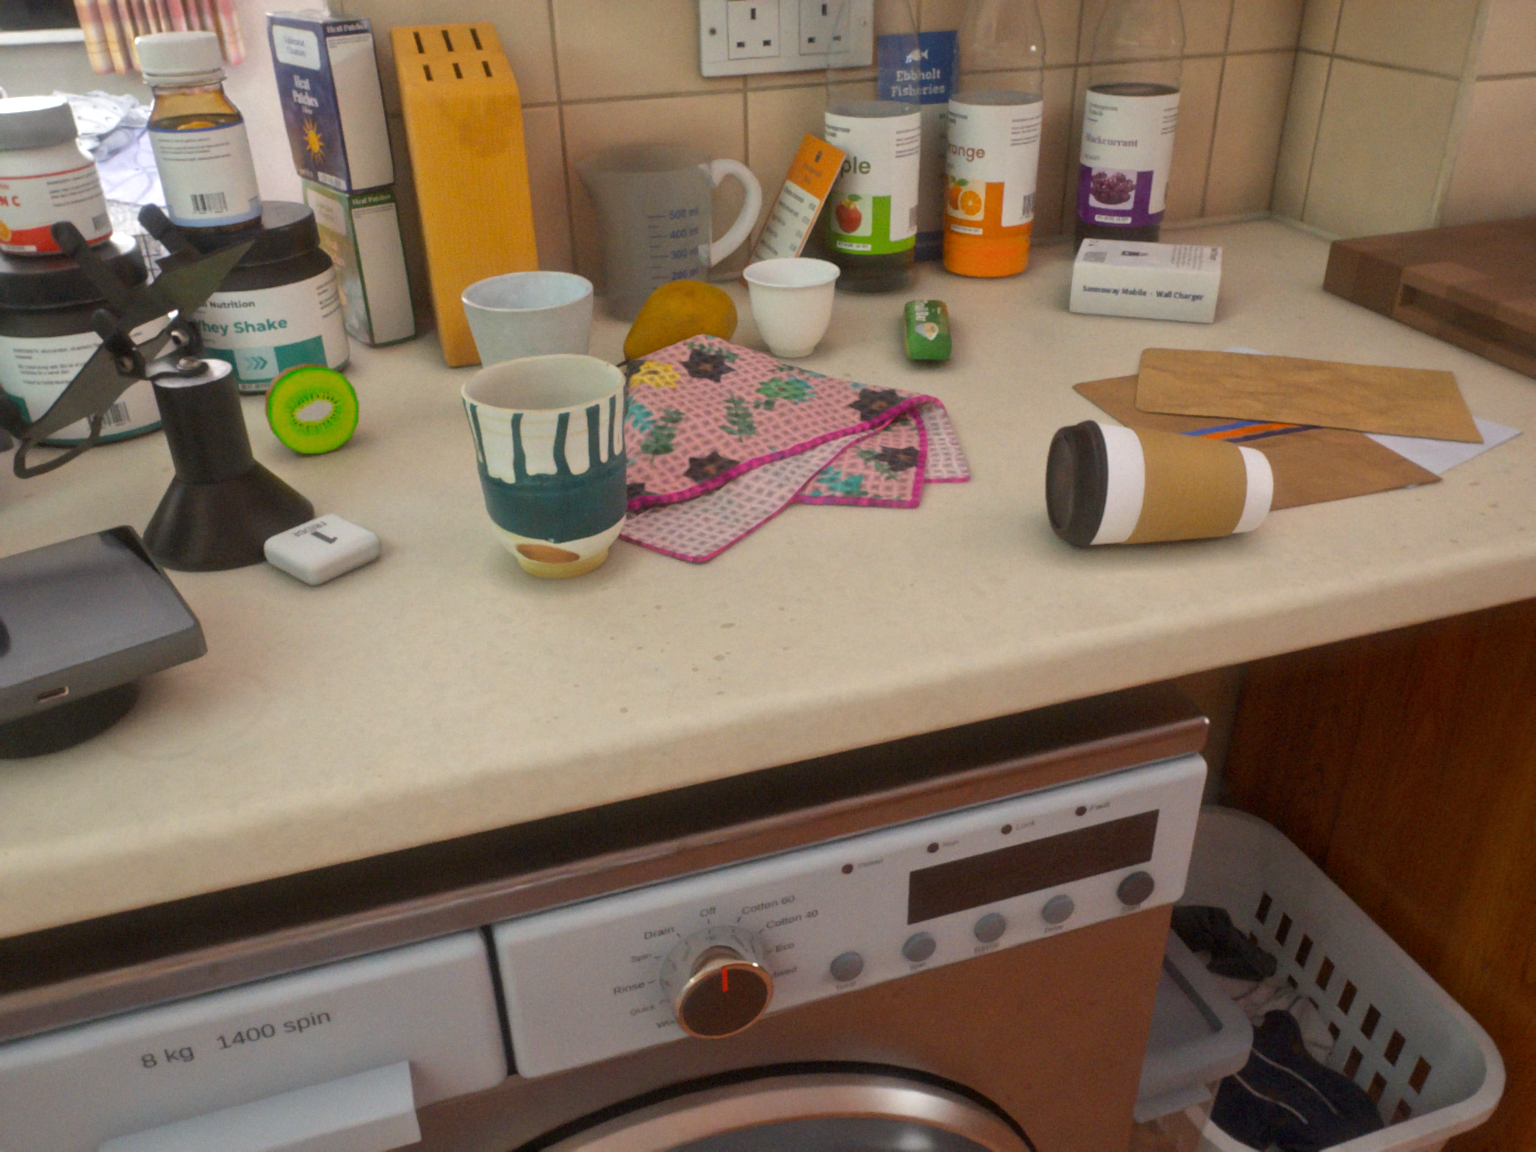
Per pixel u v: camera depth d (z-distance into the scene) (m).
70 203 0.787
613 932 0.587
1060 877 0.668
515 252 0.907
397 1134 0.567
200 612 0.639
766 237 1.079
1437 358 0.915
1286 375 0.884
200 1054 0.545
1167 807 0.670
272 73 3.159
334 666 0.594
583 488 0.624
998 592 0.641
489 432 0.611
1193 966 1.097
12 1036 0.516
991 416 0.838
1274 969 1.487
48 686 0.503
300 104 0.923
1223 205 1.241
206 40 0.795
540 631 0.617
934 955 0.666
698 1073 0.663
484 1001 0.583
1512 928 1.225
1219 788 1.664
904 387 0.885
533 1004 0.592
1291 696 1.481
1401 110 1.086
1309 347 0.940
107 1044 0.528
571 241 1.059
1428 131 1.063
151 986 0.525
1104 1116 0.803
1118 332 0.976
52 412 0.668
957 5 1.068
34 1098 0.528
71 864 0.490
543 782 0.542
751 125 1.060
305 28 0.877
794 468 0.747
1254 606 0.632
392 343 0.980
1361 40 1.114
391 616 0.632
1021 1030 0.734
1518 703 1.173
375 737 0.546
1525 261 0.977
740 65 1.025
